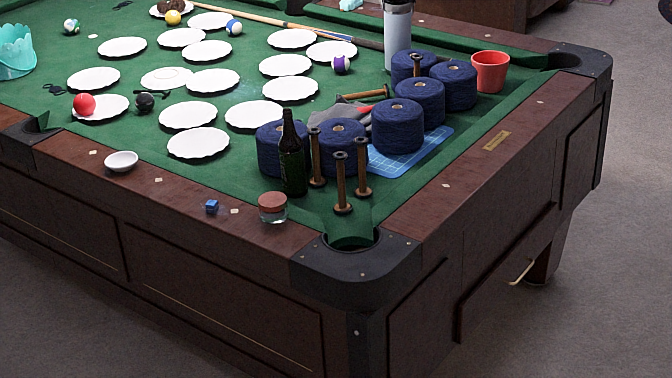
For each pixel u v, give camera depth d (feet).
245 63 8.760
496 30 8.809
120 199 6.618
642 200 10.663
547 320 8.853
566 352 8.433
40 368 8.622
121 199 6.609
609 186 10.980
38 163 7.206
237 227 5.965
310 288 5.612
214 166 6.988
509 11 14.293
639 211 10.460
